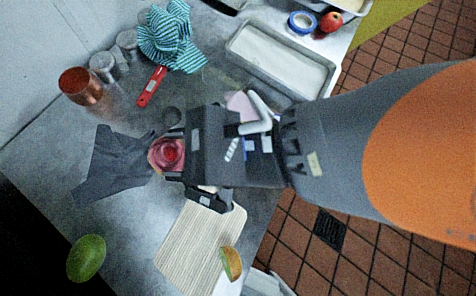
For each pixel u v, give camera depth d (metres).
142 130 0.575
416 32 1.916
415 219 0.142
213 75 0.656
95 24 0.594
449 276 1.193
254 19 0.677
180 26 0.669
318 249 1.209
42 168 0.526
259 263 1.170
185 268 0.452
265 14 0.772
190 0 0.788
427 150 0.132
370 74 1.716
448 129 0.129
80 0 0.505
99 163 0.530
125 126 0.578
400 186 0.140
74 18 0.518
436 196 0.130
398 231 1.268
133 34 0.601
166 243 0.468
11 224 0.536
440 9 2.042
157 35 0.583
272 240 1.215
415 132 0.137
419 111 0.141
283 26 0.751
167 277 0.445
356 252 1.214
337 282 1.156
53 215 0.485
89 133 0.566
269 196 0.518
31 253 0.503
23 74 0.491
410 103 0.147
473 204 0.122
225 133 0.177
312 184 0.174
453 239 0.137
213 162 0.163
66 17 0.497
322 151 0.168
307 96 0.567
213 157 0.165
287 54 0.658
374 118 0.155
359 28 1.307
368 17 1.226
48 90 0.587
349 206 0.165
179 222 0.485
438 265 1.212
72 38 0.552
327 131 0.171
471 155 0.121
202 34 0.722
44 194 0.502
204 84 0.641
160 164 0.314
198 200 0.254
